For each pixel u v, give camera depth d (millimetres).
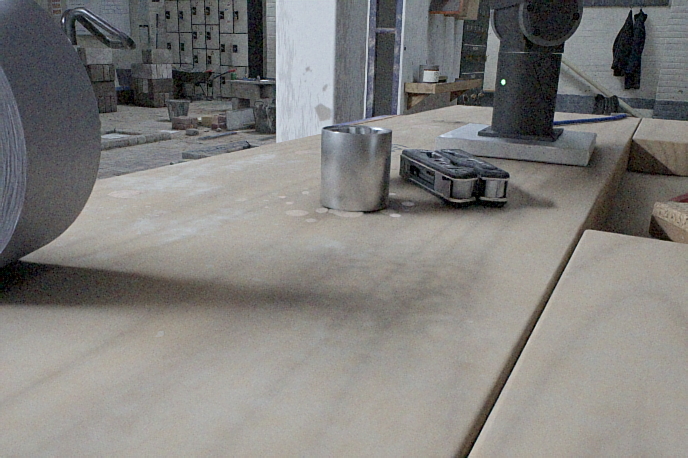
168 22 10873
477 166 421
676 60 7613
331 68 1253
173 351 204
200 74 9892
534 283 274
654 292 268
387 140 378
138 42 11872
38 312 230
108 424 164
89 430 161
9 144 212
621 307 251
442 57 2962
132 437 159
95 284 258
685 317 243
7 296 243
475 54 3417
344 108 1313
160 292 252
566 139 627
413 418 171
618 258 312
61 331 215
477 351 210
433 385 188
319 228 348
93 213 365
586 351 213
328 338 216
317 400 178
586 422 171
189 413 170
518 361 206
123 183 445
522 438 163
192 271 276
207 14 10412
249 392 181
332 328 224
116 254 295
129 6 11751
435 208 401
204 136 6479
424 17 2671
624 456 157
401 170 483
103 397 176
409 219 373
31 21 233
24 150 212
